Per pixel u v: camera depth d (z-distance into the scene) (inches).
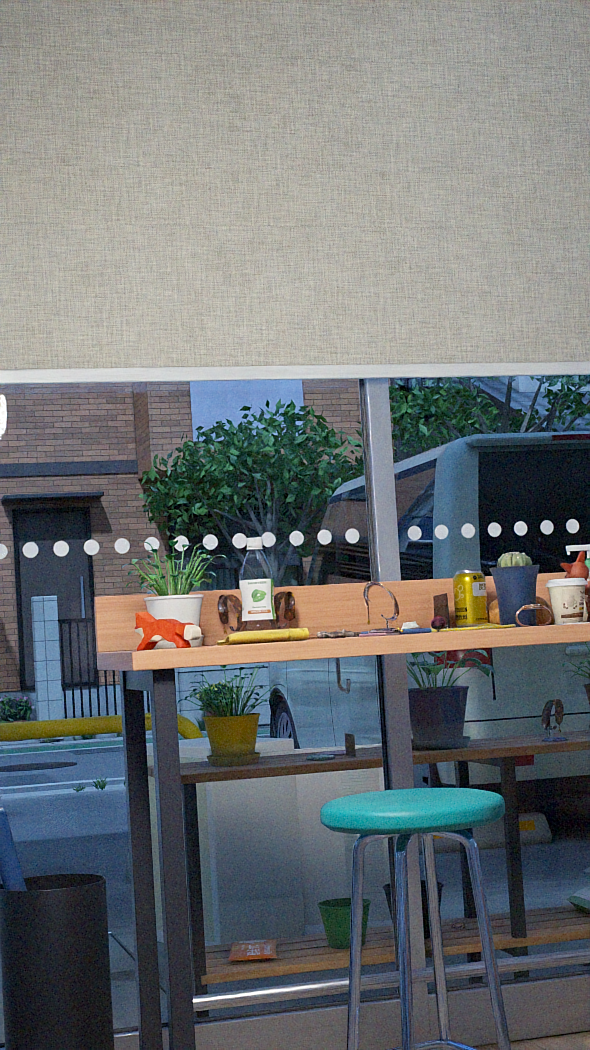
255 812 186.47
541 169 142.81
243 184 135.33
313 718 335.53
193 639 111.02
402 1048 100.52
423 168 139.82
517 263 141.40
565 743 149.08
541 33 143.95
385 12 140.10
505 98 142.47
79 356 130.47
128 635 125.08
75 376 130.02
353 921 106.77
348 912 145.93
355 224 137.71
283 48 137.35
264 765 143.62
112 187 132.32
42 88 131.50
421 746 149.59
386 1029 134.72
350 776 191.68
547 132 143.25
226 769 141.76
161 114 133.95
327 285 136.57
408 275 138.59
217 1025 131.00
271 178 136.03
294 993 111.92
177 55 134.76
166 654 109.90
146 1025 121.65
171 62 134.57
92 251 131.42
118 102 133.10
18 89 130.97
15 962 114.44
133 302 132.00
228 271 134.35
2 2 131.21
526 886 217.72
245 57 136.34
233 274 134.44
